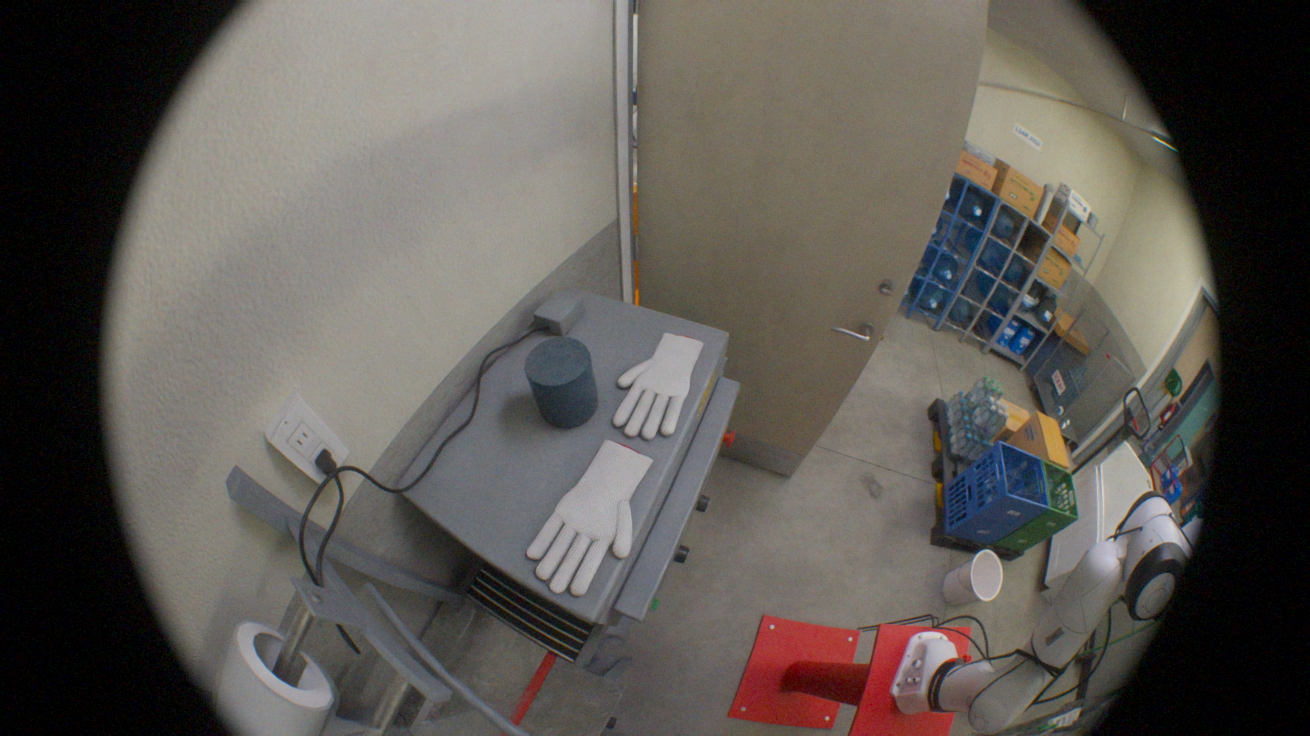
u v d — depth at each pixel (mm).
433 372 518
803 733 847
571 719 467
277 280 215
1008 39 727
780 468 1672
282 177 172
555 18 397
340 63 157
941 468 1585
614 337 688
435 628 560
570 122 597
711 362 651
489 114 414
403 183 340
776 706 952
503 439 531
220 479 155
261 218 167
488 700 467
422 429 521
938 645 450
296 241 224
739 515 1583
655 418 557
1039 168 1329
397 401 454
